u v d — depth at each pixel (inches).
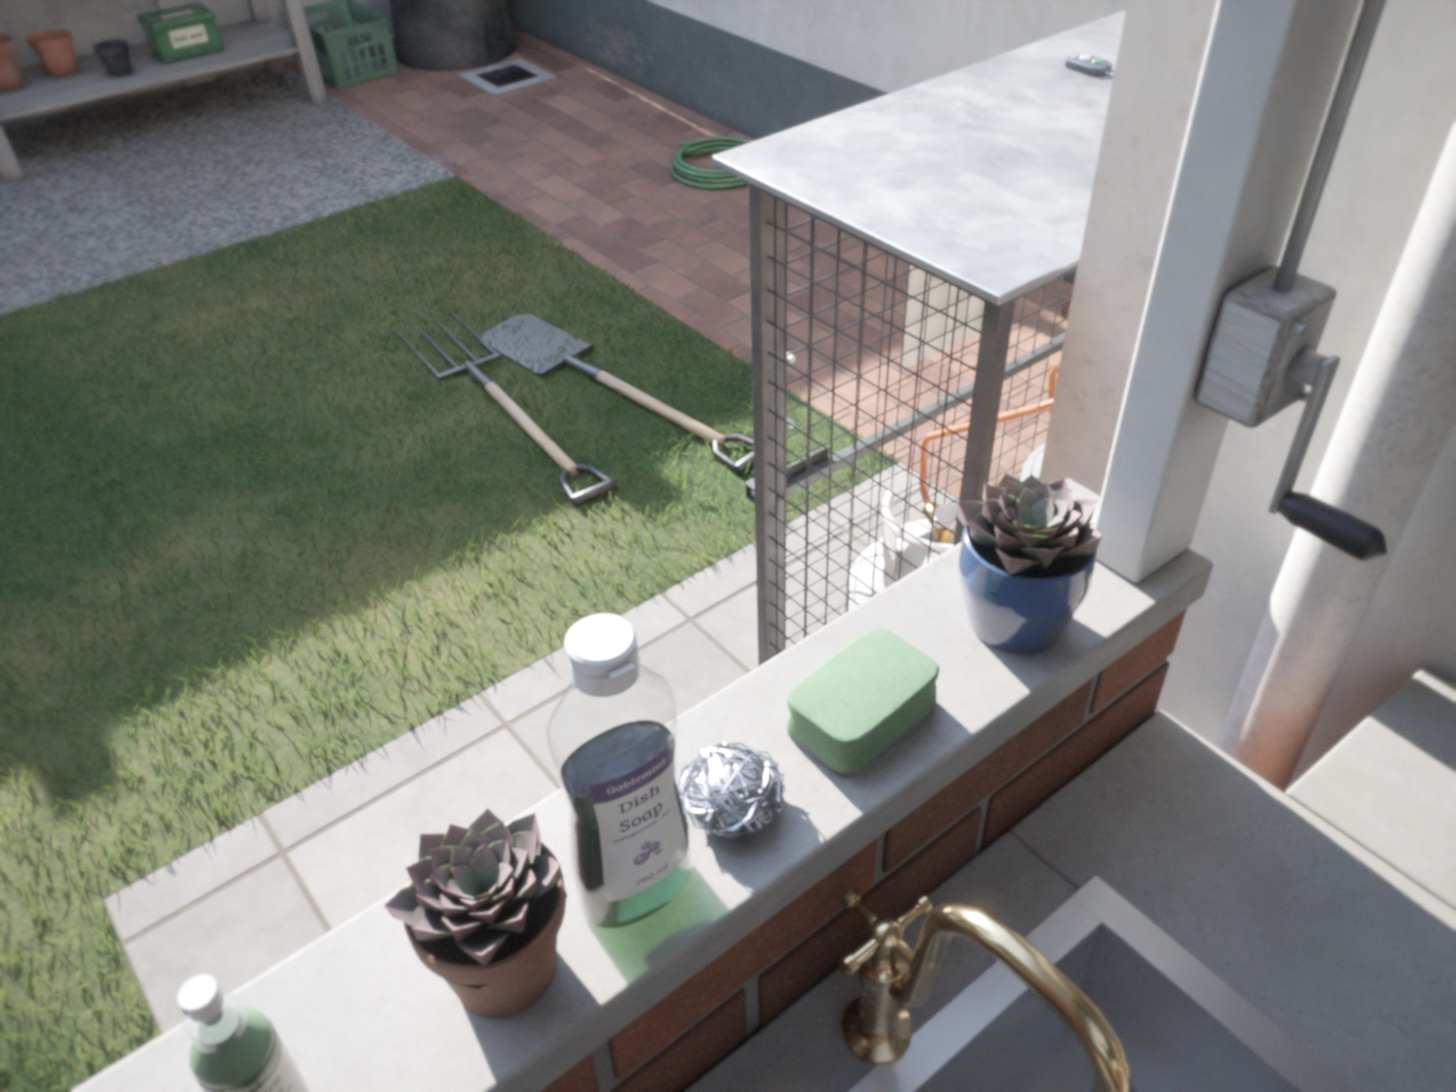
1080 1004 24.72
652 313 136.55
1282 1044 33.63
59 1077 70.27
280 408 122.75
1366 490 39.15
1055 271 49.91
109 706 92.35
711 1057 33.45
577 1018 26.96
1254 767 48.60
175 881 80.10
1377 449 38.15
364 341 133.40
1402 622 45.08
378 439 118.77
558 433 118.49
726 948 29.59
